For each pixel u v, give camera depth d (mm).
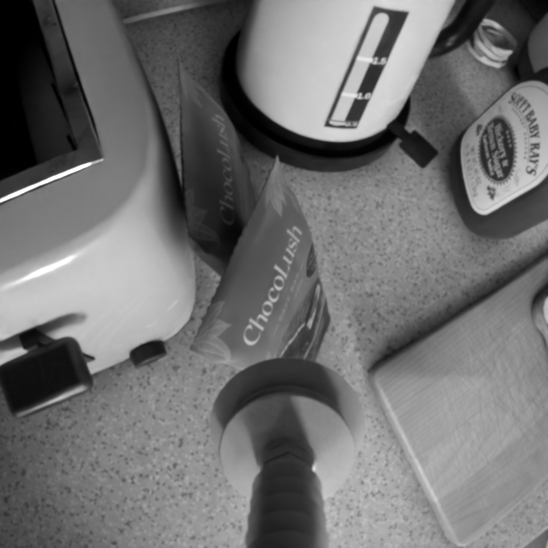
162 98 359
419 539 295
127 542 266
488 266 365
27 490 264
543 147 259
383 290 343
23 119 224
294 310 191
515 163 286
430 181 378
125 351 253
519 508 312
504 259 370
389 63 257
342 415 108
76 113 135
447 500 291
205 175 156
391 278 347
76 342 147
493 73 436
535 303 341
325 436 101
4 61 203
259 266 156
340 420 102
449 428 306
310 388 112
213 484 287
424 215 367
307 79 278
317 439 101
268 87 304
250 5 278
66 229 126
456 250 364
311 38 247
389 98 296
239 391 114
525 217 299
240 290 151
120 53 146
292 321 193
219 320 145
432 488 292
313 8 228
